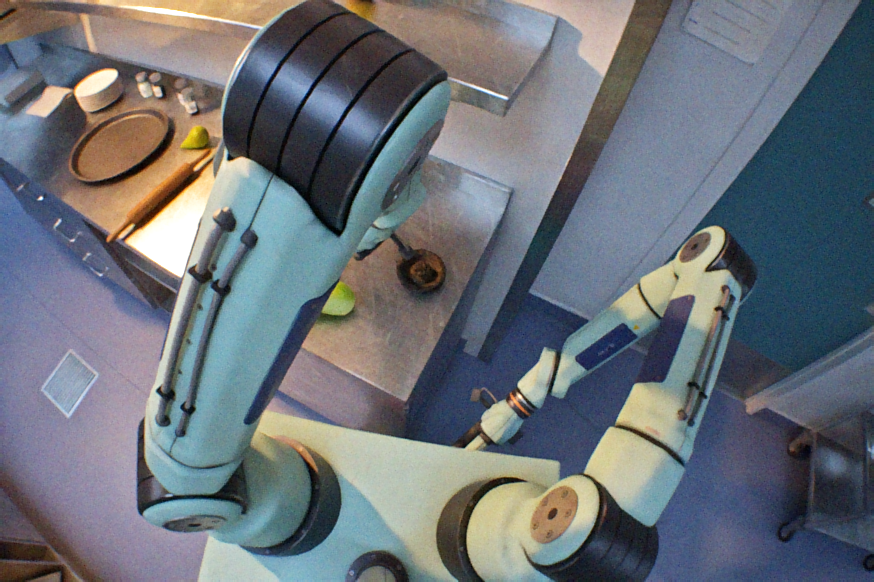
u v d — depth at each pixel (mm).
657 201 1226
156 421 271
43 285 1747
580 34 660
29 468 1298
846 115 766
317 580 499
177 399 264
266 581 489
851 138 797
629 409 440
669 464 381
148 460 315
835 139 829
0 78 2799
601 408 1756
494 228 1025
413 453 608
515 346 1873
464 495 552
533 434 1672
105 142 1071
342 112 165
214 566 487
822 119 817
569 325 1937
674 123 1009
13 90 1159
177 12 640
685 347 442
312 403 1386
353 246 238
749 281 484
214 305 216
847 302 1150
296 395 1414
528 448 1640
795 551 1431
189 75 1183
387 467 593
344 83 163
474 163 1016
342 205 187
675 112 984
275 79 162
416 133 180
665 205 1222
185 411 258
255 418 294
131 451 1434
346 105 164
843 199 927
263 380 266
